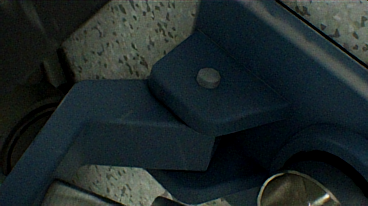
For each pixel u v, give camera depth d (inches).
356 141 11.41
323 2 11.84
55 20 2.26
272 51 12.12
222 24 12.67
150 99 12.29
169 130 12.07
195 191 12.54
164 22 14.46
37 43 2.16
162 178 12.78
